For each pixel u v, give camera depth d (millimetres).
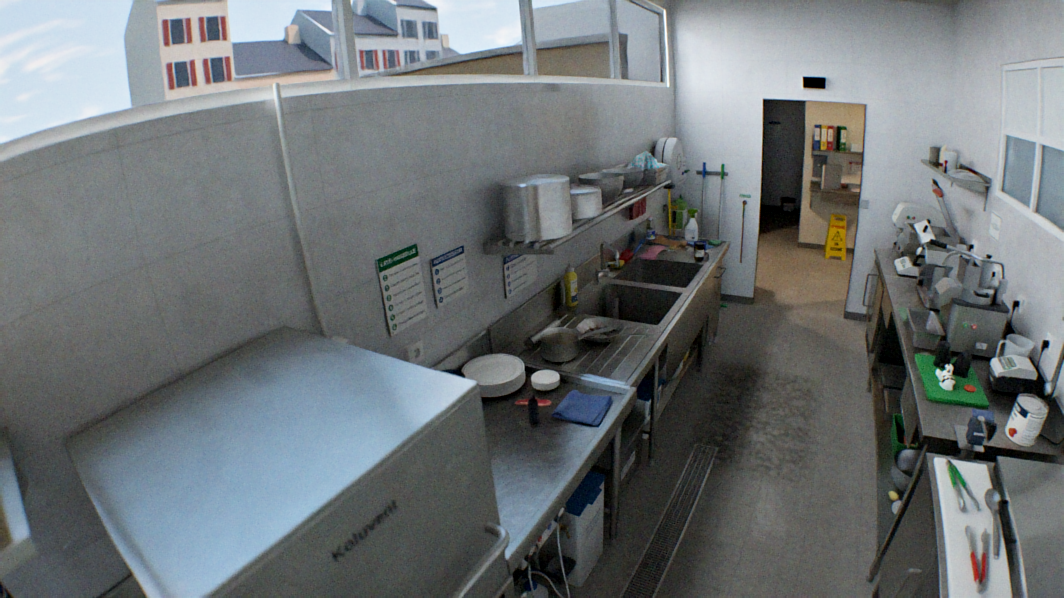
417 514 896
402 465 845
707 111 4388
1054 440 1240
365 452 818
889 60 3328
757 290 5193
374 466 787
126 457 793
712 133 4445
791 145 8145
